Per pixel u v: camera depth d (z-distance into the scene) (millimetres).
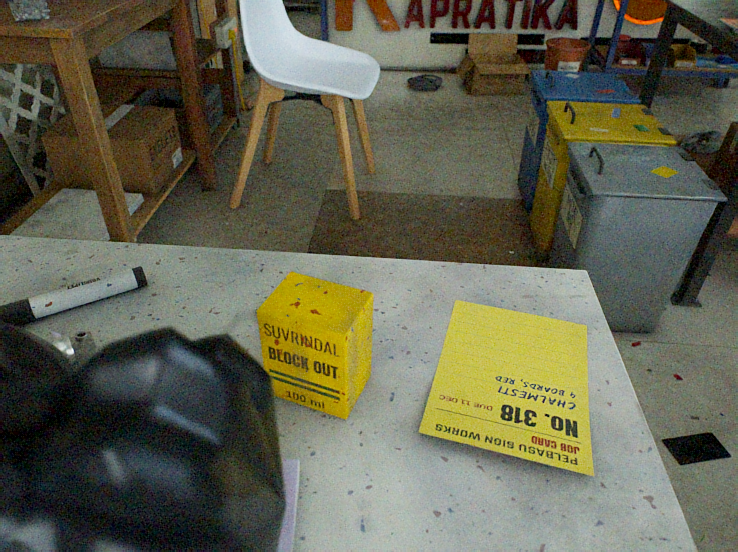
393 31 3391
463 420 364
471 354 419
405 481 333
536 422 366
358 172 2411
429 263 513
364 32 3449
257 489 166
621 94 1909
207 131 2130
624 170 1441
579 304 469
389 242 1978
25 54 1281
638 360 1530
